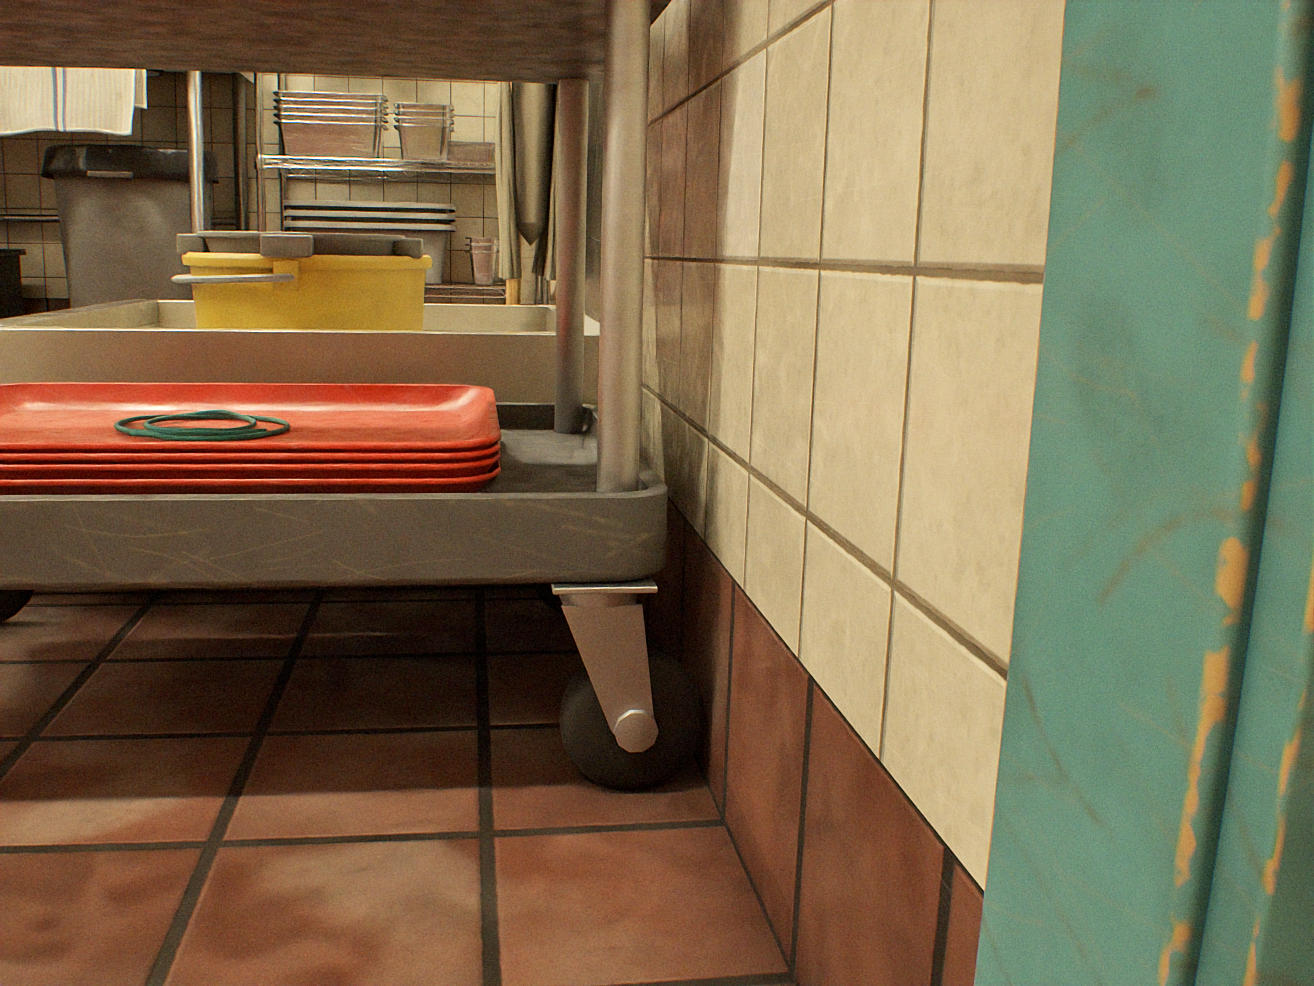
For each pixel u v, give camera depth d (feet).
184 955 1.736
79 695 2.729
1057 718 0.827
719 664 2.251
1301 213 0.599
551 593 3.406
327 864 2.020
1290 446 0.612
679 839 2.151
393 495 2.094
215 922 1.827
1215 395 0.646
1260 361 0.616
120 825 2.122
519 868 2.031
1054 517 0.832
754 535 1.969
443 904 1.908
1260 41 0.601
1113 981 0.748
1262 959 0.638
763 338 1.903
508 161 4.819
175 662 2.972
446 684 2.888
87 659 2.968
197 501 2.025
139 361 3.403
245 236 3.789
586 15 2.279
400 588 3.669
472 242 11.312
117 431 2.658
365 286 3.954
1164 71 0.689
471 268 11.416
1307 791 0.619
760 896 1.930
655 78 3.002
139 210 10.079
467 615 3.440
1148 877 0.710
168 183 10.173
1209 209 0.649
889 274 1.326
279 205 12.092
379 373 3.520
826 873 1.567
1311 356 0.595
